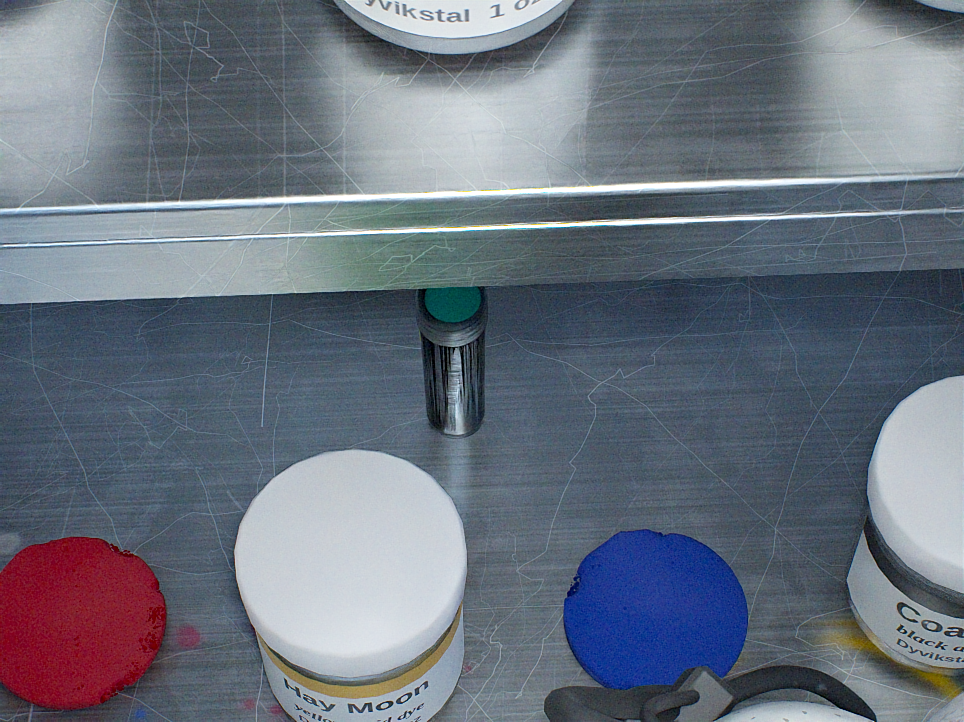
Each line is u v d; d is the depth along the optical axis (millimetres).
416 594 655
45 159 432
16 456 783
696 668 441
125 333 810
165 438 786
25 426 790
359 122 436
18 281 447
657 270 452
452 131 435
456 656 706
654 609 738
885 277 819
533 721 729
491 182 428
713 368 799
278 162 431
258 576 658
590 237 441
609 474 777
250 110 438
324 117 437
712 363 800
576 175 429
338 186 428
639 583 742
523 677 737
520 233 438
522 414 790
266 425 789
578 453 781
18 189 428
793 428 786
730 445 783
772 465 778
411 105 438
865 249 448
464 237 439
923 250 450
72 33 448
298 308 814
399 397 794
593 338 806
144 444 785
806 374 797
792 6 450
